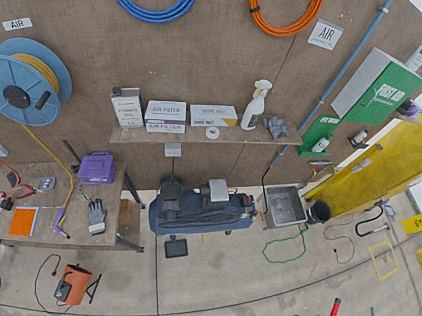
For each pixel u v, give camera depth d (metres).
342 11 0.488
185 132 0.779
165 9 0.467
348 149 1.413
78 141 0.918
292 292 1.592
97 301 1.260
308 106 0.920
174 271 1.556
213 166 1.369
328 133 1.106
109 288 1.348
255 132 0.858
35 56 0.442
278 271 1.703
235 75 0.720
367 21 0.509
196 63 0.652
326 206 1.972
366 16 0.493
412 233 2.240
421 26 0.486
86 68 0.579
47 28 0.417
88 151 1.010
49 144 0.890
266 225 1.977
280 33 0.551
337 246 1.950
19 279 1.145
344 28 0.544
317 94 0.847
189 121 0.821
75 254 1.432
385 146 1.299
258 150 1.252
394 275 1.794
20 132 0.758
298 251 1.855
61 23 0.420
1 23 0.343
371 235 2.107
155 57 0.605
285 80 0.762
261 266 1.711
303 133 1.136
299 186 1.988
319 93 0.842
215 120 0.799
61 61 0.490
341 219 2.180
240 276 1.627
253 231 1.914
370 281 1.726
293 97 0.856
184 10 0.459
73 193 0.956
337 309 1.486
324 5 0.476
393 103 0.750
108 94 0.703
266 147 1.231
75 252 1.442
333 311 1.475
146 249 1.619
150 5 0.448
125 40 0.528
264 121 0.882
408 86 0.645
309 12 0.486
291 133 0.908
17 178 0.858
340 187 1.835
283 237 1.926
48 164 1.016
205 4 0.470
